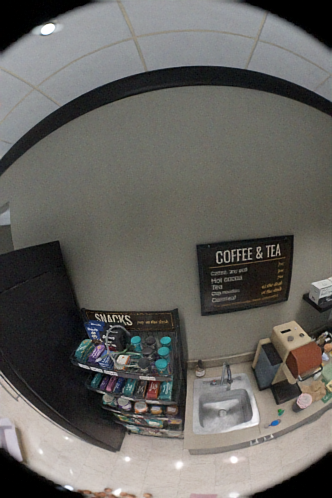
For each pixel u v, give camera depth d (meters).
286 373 0.446
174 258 0.762
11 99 0.234
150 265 0.783
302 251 0.670
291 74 0.277
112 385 0.657
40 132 0.651
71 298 0.798
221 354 0.856
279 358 0.533
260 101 0.519
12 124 0.432
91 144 0.688
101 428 0.550
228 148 0.624
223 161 0.642
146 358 0.604
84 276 0.847
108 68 0.386
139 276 0.802
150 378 0.531
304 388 0.411
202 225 0.716
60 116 0.609
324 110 0.386
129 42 0.230
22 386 0.266
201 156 0.650
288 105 0.482
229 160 0.637
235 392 0.645
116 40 0.197
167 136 0.645
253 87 0.486
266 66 0.308
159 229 0.743
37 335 0.482
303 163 0.569
